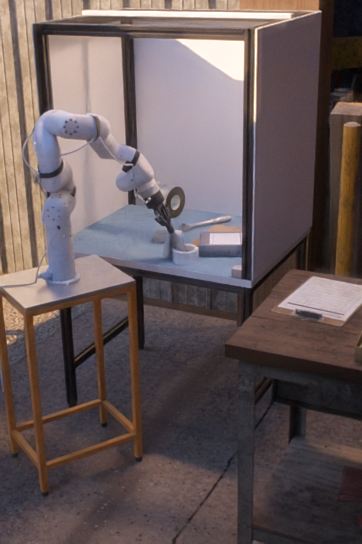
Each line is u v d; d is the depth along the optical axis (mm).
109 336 3820
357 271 4040
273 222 3075
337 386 2253
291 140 3114
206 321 4429
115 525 2903
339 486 2721
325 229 4404
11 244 4935
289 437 2980
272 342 2337
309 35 3113
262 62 2730
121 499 3037
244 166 2833
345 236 3774
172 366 3972
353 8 8150
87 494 3070
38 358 4084
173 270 3120
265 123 2842
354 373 2189
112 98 3609
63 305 2845
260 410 3583
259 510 2618
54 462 3038
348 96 4406
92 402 3426
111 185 3715
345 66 6389
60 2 4216
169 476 3159
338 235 3797
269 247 3079
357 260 4007
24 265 4948
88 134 2763
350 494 2662
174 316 4498
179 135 3671
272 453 3282
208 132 3599
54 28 3005
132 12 3198
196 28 2741
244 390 2387
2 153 4726
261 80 2747
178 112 3634
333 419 3501
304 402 2463
